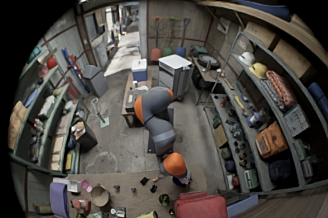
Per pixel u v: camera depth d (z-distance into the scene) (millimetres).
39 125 680
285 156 991
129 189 876
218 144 1940
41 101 796
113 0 828
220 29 1621
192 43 2394
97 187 762
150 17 1523
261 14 362
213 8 1368
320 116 326
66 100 1493
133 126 2006
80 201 631
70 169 1295
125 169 1676
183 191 939
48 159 967
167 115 1218
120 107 2144
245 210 844
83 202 653
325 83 317
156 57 2561
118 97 2251
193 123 2208
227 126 1677
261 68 876
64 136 1174
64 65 1154
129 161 1740
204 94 2619
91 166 1579
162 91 555
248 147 1581
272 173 929
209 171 1859
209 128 2215
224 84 1510
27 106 413
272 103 777
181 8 1397
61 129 1201
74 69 1424
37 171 695
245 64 1042
